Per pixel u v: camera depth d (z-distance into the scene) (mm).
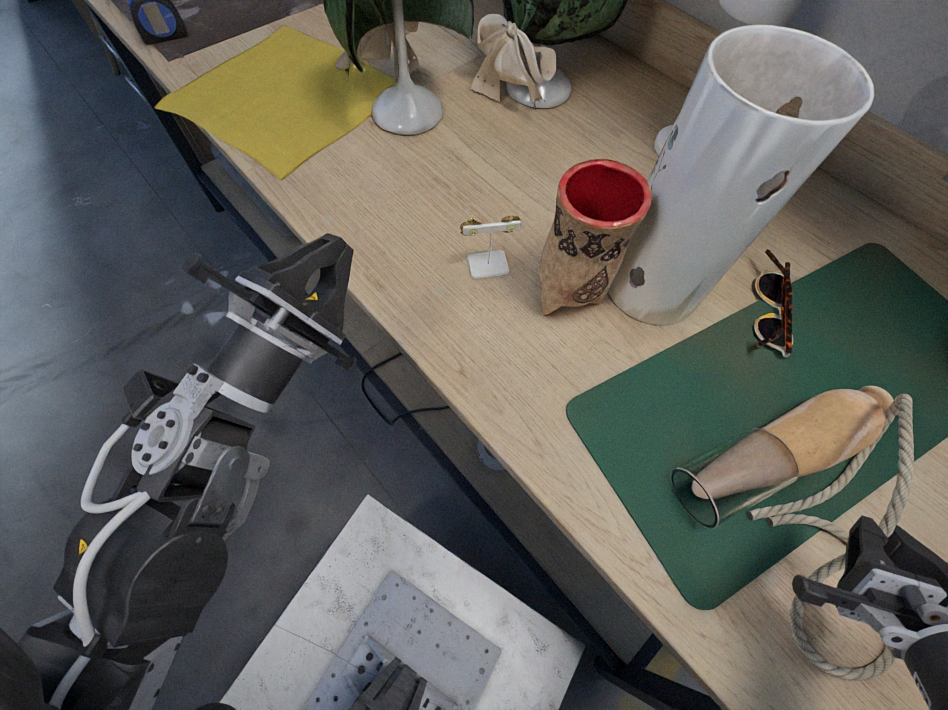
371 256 610
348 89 769
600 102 780
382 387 1260
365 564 802
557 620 1183
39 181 1811
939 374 555
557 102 764
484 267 602
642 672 891
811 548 461
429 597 773
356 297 581
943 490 494
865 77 355
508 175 690
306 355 403
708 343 562
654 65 829
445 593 786
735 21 728
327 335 390
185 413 330
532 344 557
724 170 377
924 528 474
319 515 1278
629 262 528
